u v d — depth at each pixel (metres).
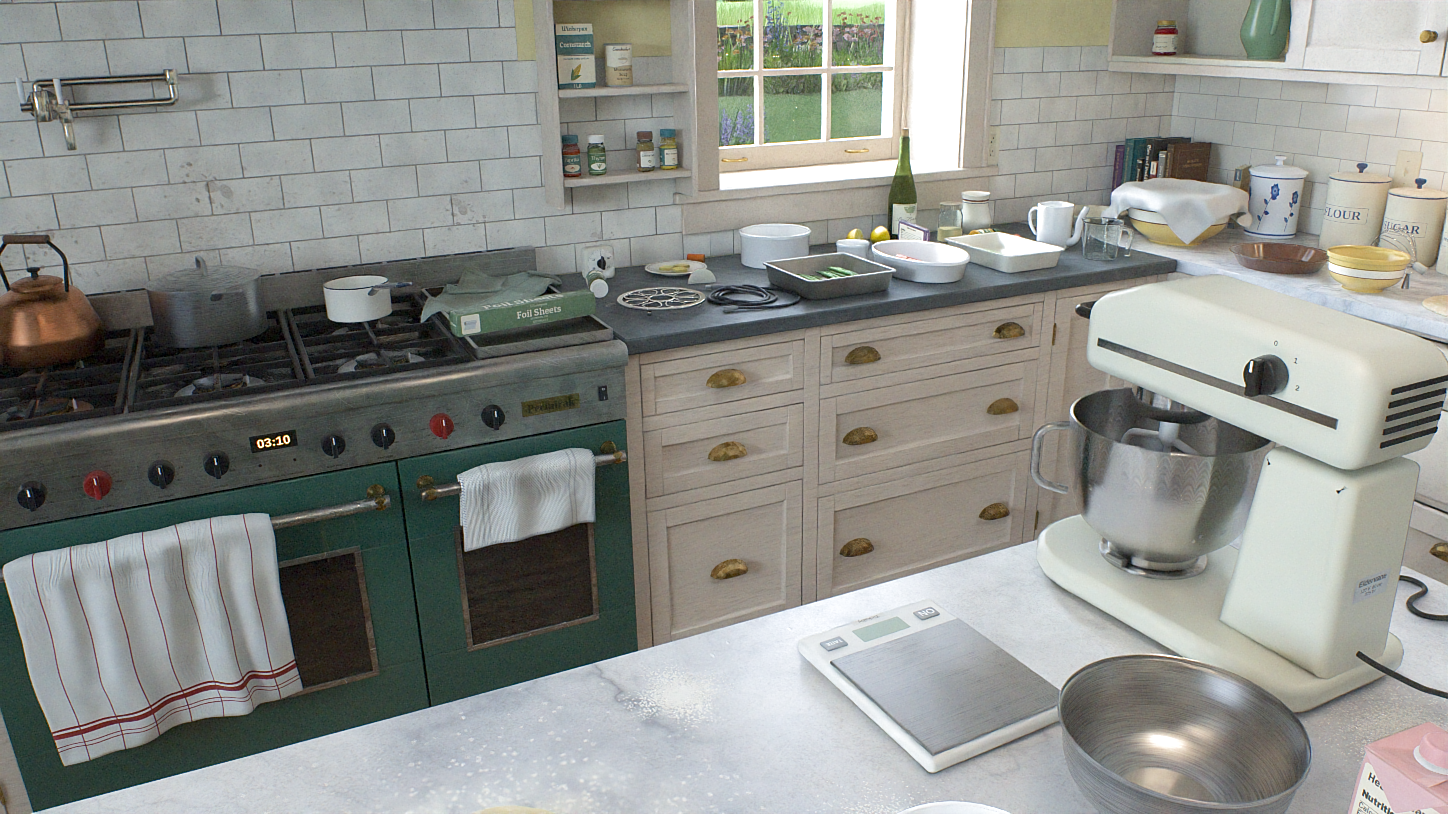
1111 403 1.218
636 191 2.739
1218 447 1.190
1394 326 2.282
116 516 1.800
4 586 1.752
